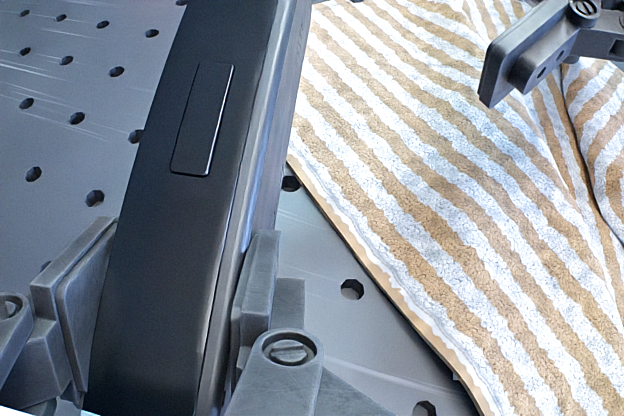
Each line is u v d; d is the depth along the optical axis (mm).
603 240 252
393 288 224
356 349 212
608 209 257
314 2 372
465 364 194
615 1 147
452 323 208
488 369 193
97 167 259
